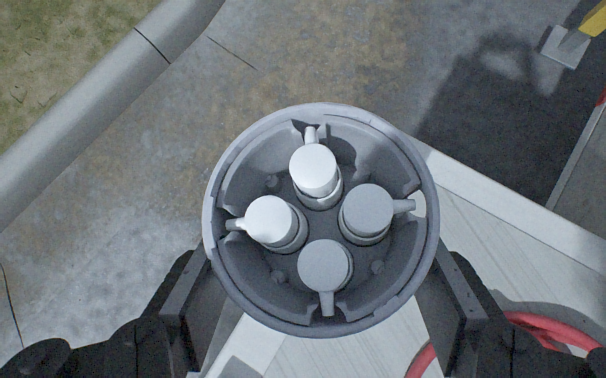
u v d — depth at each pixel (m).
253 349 0.384
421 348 0.371
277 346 0.383
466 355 0.075
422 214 0.397
